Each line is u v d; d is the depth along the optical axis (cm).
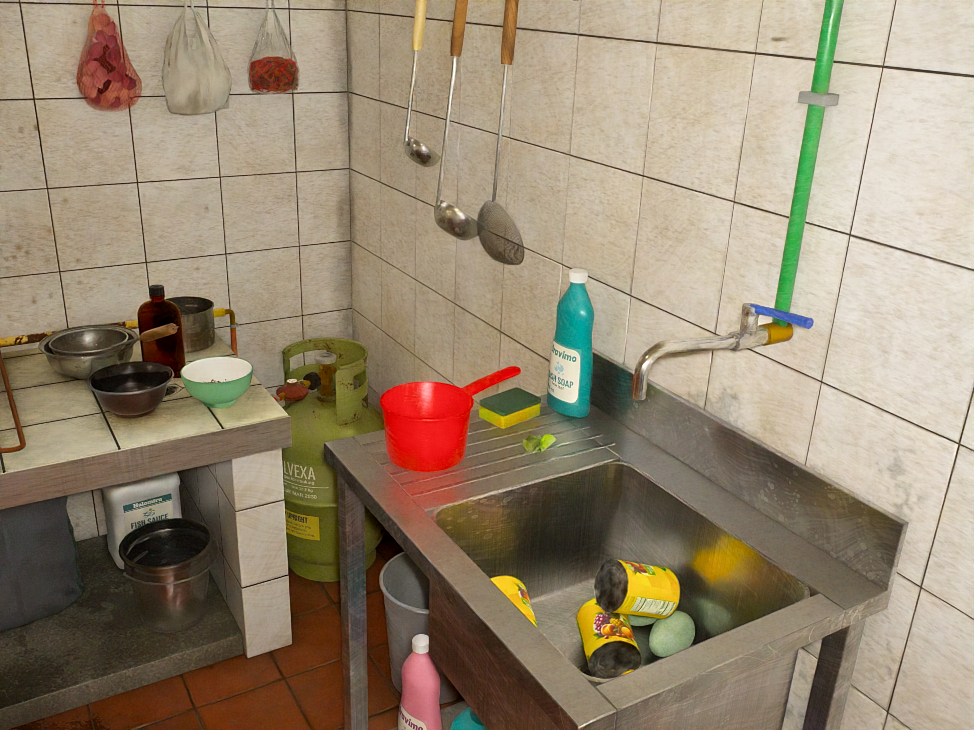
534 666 100.8
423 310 222.7
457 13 168.3
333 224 251.0
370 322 253.4
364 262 249.6
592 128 154.4
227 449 188.0
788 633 107.7
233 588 213.6
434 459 138.8
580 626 135.6
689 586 137.1
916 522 112.6
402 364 239.0
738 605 128.4
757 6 120.3
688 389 144.5
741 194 128.1
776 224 123.7
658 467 144.1
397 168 222.0
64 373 202.4
